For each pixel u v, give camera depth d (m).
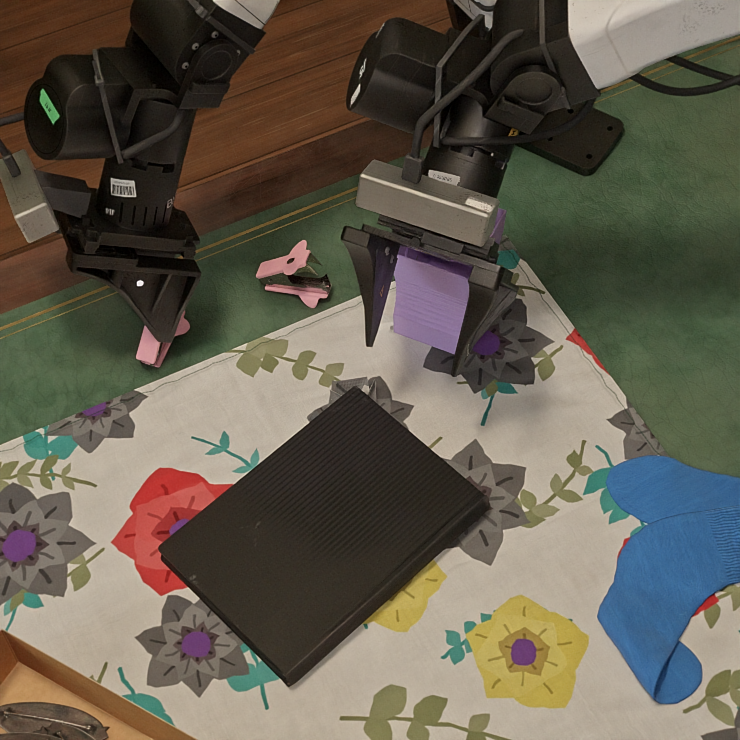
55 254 1.260
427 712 1.029
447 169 1.012
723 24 0.919
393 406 1.171
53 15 2.522
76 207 1.088
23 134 2.367
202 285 1.240
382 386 1.182
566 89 0.962
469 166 1.009
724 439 1.155
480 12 1.188
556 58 0.940
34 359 1.198
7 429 1.160
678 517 1.109
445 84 0.977
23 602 1.076
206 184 1.304
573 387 1.181
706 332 1.213
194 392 1.179
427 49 0.981
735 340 1.208
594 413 1.167
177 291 1.145
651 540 1.101
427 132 1.339
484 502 1.103
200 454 1.146
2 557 1.096
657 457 1.138
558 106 0.976
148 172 1.075
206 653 1.053
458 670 1.046
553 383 1.183
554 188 1.300
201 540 1.083
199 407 1.171
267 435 1.154
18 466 1.140
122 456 1.145
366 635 1.061
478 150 1.021
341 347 1.203
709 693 1.036
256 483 1.110
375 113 1.001
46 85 1.013
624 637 1.046
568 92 0.964
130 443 1.152
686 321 1.219
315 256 1.258
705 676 1.043
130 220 1.093
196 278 1.123
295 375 1.188
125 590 1.081
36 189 1.057
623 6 0.919
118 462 1.142
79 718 1.022
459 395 1.177
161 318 1.156
